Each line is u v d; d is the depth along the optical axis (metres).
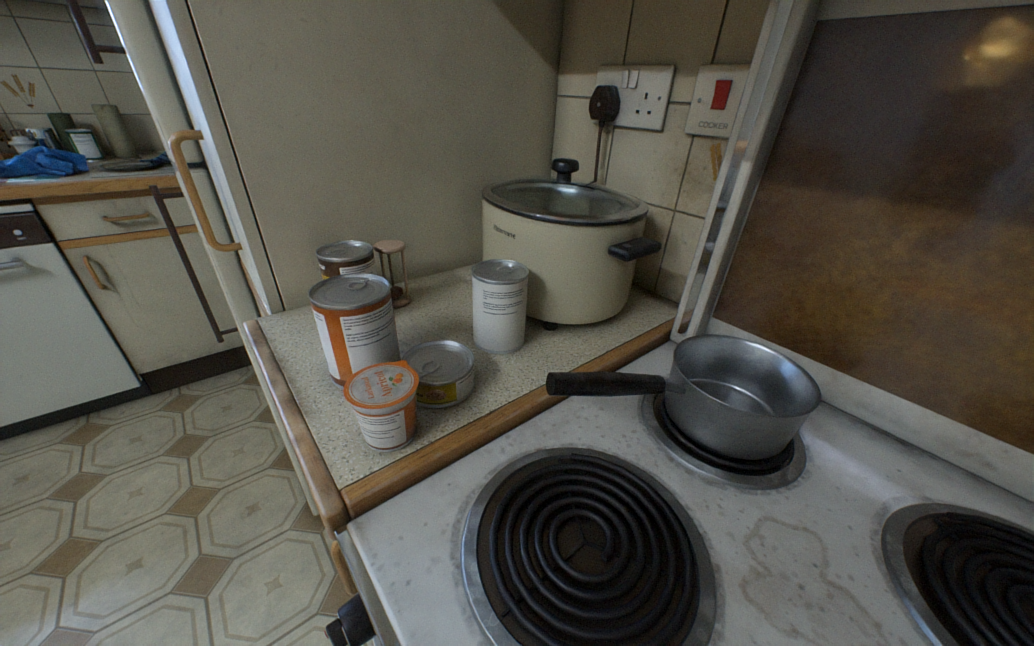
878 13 0.363
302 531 1.233
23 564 1.116
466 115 0.658
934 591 0.309
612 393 0.368
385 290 0.440
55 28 1.452
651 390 0.382
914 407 0.431
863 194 0.409
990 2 0.315
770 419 0.361
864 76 0.382
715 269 0.522
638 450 0.420
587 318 0.582
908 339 0.417
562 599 0.284
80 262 1.361
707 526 0.349
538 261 0.544
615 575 0.301
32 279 1.294
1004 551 0.340
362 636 0.311
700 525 0.349
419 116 0.611
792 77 0.420
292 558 1.162
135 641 0.976
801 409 0.410
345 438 0.397
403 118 0.597
